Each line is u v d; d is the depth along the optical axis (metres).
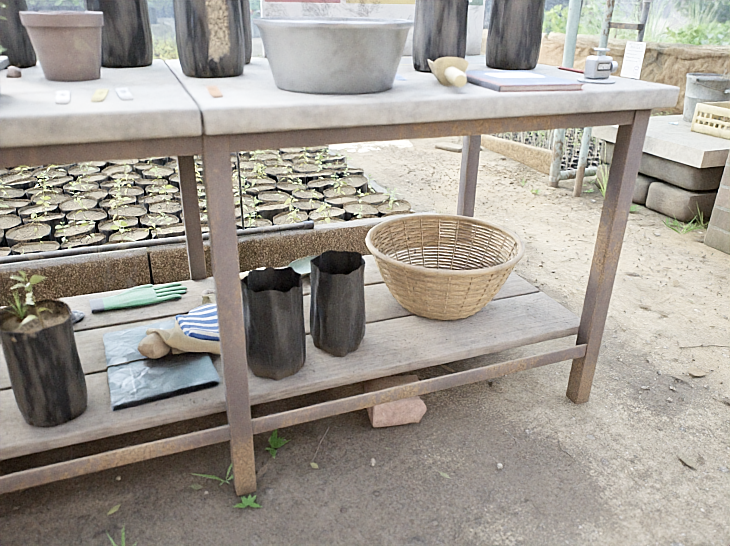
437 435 1.343
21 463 1.235
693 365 1.622
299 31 0.891
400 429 1.359
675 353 1.676
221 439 1.095
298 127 0.882
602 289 1.314
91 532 1.083
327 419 1.386
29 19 0.967
